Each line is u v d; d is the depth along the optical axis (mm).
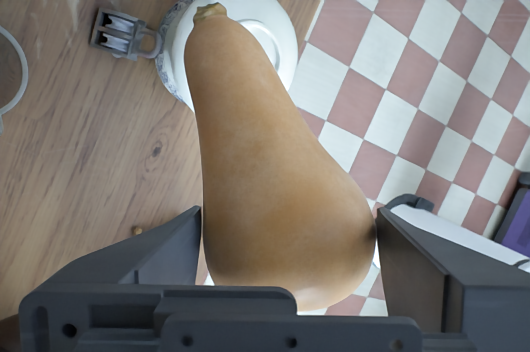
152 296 103
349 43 1644
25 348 106
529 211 2285
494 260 124
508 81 2149
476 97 2069
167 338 93
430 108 1943
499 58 2071
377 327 91
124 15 376
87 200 435
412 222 1868
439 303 119
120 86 420
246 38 176
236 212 162
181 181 477
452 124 2041
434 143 2017
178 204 483
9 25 365
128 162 444
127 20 388
